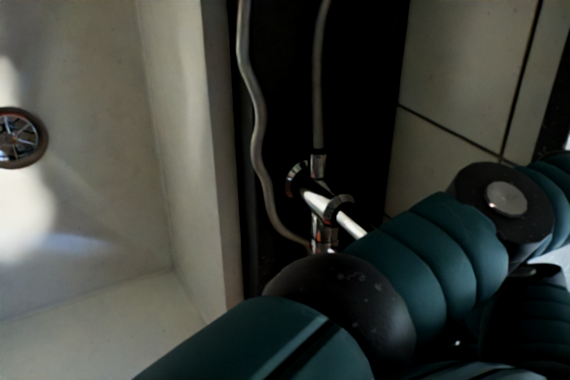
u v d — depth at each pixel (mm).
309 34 496
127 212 809
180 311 817
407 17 472
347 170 600
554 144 344
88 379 709
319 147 524
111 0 652
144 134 760
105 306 825
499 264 64
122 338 770
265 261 616
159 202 828
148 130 760
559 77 328
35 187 720
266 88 502
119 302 833
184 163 674
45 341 765
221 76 519
